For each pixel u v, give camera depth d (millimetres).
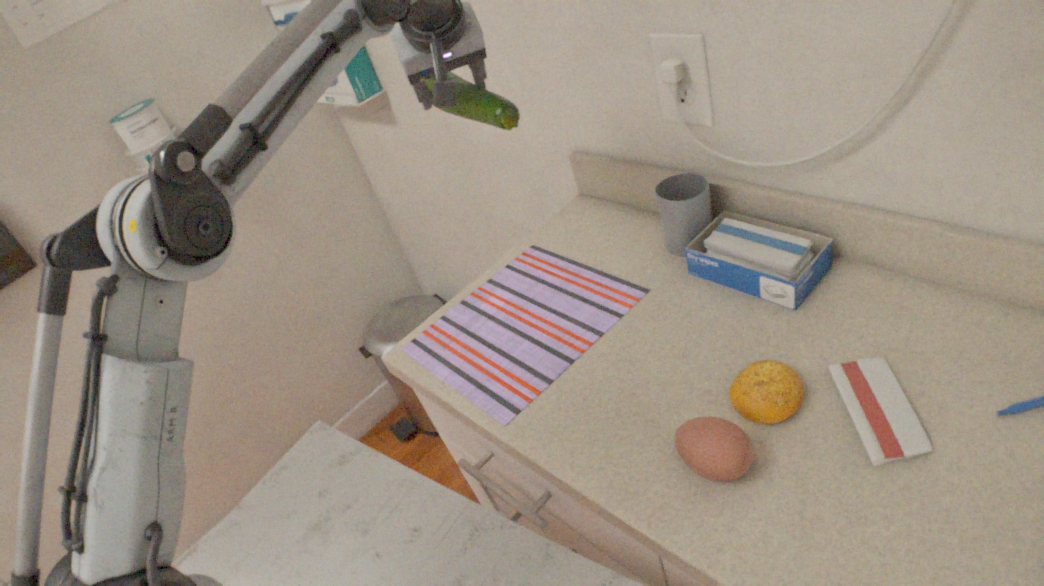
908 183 644
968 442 516
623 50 820
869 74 603
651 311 778
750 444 545
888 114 615
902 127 612
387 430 1971
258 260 1584
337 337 1824
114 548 329
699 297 772
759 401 591
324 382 1837
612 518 587
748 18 663
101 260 371
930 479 503
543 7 872
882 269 713
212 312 1537
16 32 1078
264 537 636
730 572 500
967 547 449
